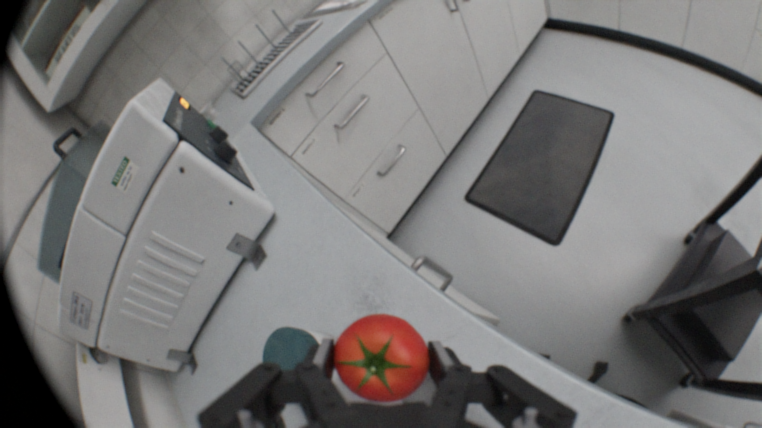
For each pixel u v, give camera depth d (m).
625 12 1.190
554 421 0.061
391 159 1.030
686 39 0.989
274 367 0.091
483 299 0.990
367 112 0.869
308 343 0.174
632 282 0.779
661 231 0.817
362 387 0.116
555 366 0.147
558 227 1.023
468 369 0.111
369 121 0.888
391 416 0.073
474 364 0.167
